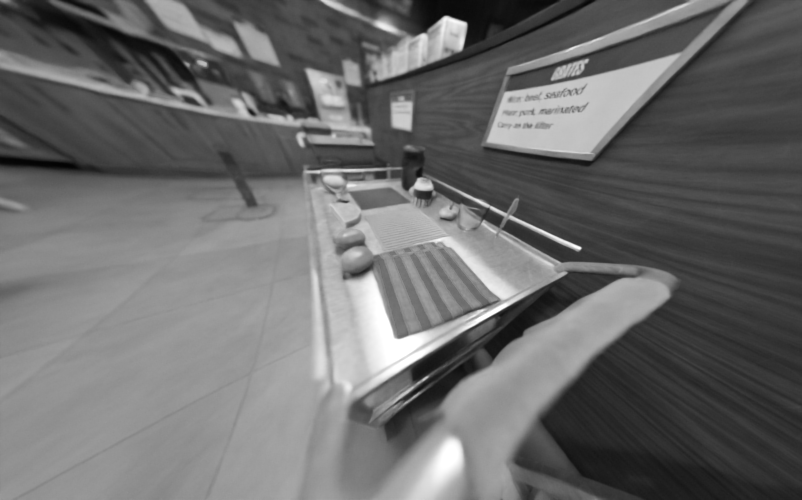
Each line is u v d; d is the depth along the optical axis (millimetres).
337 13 2871
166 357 907
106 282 1232
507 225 622
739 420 393
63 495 687
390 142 1318
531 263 396
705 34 308
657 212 360
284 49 2827
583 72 393
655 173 352
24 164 2473
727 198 318
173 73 2649
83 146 2347
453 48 794
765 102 294
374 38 3144
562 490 416
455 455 110
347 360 218
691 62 321
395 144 1251
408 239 437
